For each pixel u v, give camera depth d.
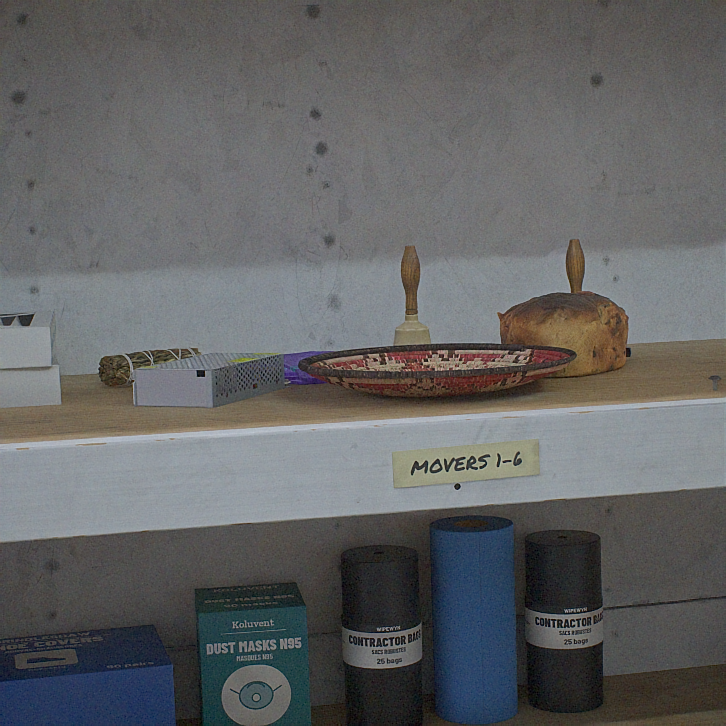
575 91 2.238
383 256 2.201
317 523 2.216
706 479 1.617
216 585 2.194
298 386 1.894
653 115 2.265
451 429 1.556
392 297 2.209
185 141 2.130
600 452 1.590
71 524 1.486
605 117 2.250
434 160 2.204
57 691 1.908
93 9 2.089
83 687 1.915
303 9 2.147
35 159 2.091
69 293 2.116
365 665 2.097
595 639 2.166
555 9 2.221
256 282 2.167
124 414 1.690
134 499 1.497
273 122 2.152
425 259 2.214
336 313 2.195
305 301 2.184
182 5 2.113
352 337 2.202
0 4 2.064
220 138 2.139
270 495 1.524
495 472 1.568
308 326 2.188
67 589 2.151
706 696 2.212
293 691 2.052
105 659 1.971
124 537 2.161
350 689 2.123
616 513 2.309
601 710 2.169
